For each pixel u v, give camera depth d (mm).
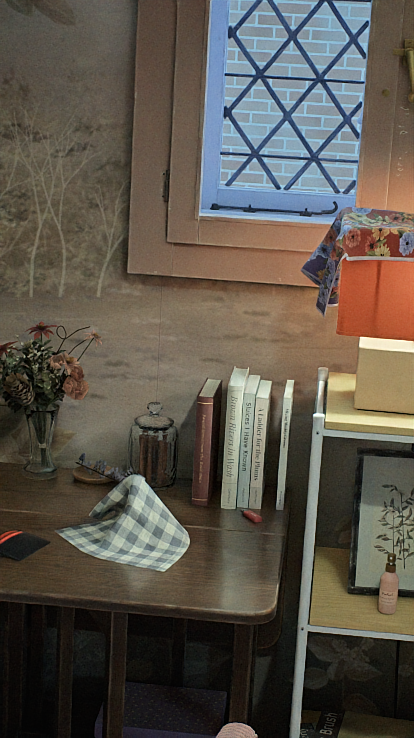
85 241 2786
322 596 2566
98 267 2796
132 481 2488
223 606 2234
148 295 2800
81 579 2309
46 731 2981
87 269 2800
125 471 2901
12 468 2847
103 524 2542
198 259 2723
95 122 2723
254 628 2859
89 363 2850
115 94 2705
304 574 2450
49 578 2306
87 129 2728
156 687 2915
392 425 2371
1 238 2804
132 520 2460
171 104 2653
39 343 2702
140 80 2648
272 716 3006
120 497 2513
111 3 2662
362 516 2576
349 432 2378
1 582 2279
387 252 2330
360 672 2957
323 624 2472
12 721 2976
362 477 2563
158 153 2679
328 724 2793
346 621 2466
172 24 2615
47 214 2781
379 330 2377
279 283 2718
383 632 2466
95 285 2807
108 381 2855
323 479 2857
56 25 2684
